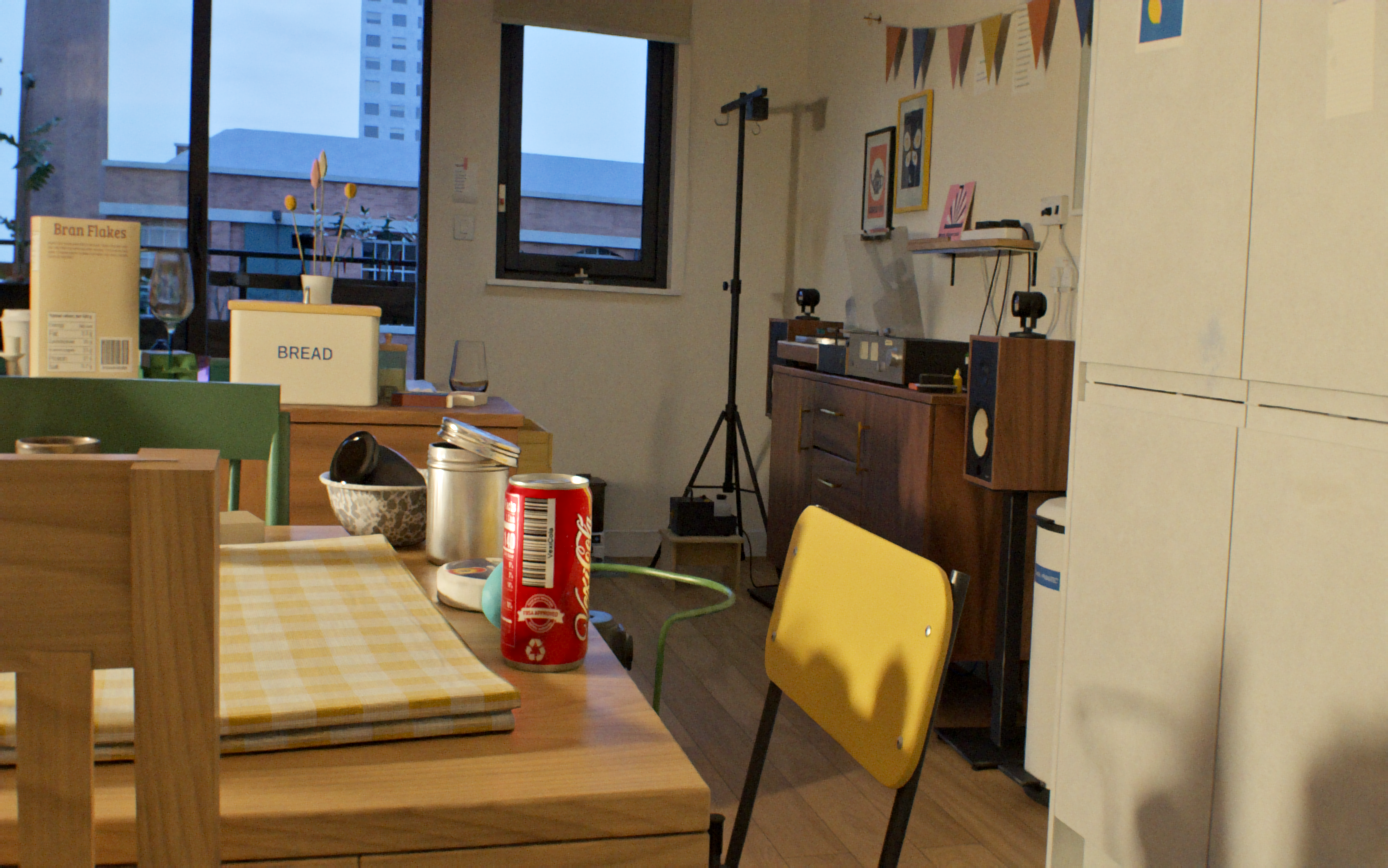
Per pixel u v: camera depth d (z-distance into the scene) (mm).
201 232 5365
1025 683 3816
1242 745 2062
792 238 6055
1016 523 3483
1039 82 3987
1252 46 2063
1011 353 3367
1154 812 2284
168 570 557
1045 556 3175
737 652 4414
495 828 725
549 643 967
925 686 1054
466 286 5648
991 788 3281
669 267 5943
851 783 3260
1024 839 2971
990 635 3716
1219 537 2129
